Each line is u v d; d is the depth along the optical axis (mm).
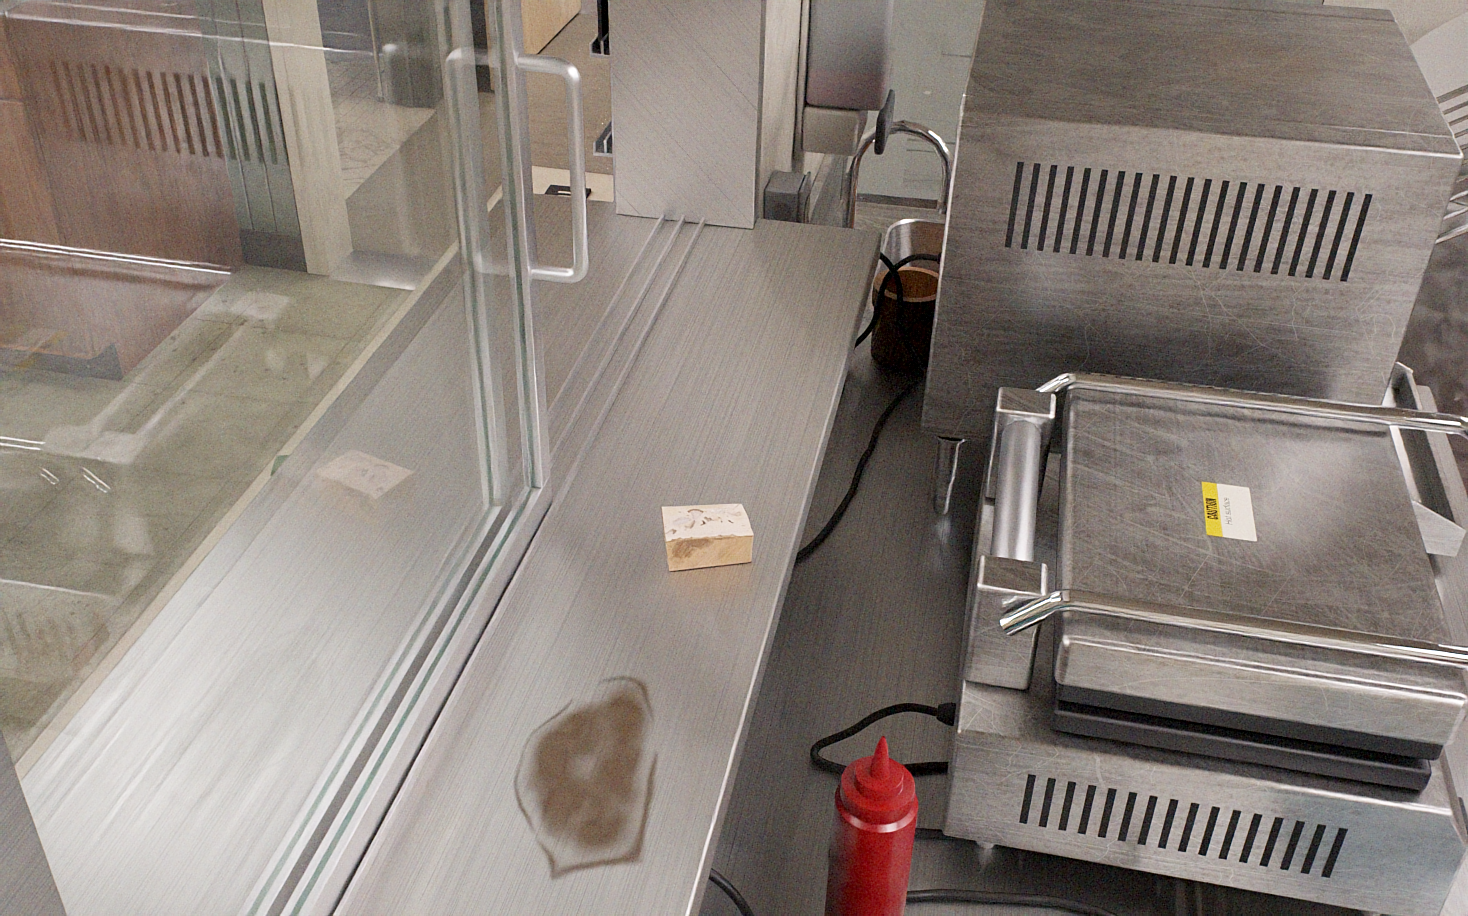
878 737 1237
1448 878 1032
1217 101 1275
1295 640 985
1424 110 1266
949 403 1410
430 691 885
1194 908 1103
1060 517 1154
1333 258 1256
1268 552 1083
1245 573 1062
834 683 1289
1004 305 1341
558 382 1237
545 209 1515
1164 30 1427
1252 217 1250
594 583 1018
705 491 1112
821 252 1450
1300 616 1024
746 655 961
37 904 420
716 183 1468
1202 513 1121
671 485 1117
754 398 1223
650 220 1500
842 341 1305
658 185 1482
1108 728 1039
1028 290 1328
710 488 1115
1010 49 1376
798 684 1287
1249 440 1205
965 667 1083
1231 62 1356
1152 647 994
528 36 5099
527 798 856
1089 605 1005
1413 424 1209
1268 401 1225
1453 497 1546
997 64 1342
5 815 399
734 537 1023
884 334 1716
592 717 911
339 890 788
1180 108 1260
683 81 1416
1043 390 1262
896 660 1316
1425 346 2331
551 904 796
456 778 868
